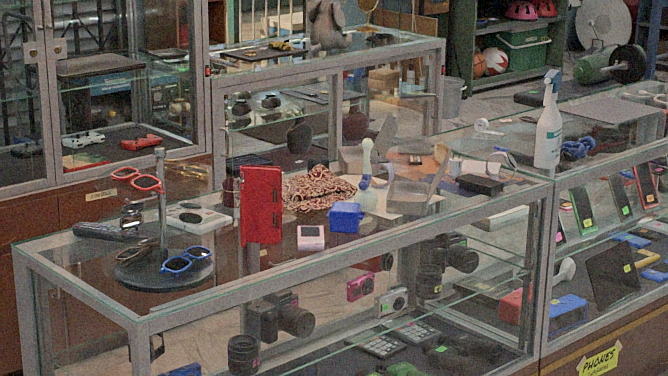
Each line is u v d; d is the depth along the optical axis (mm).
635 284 3261
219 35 6189
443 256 2714
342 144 4742
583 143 2913
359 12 7326
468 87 7481
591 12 8830
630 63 5614
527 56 8024
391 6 7525
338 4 4186
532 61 8083
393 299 2488
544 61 8199
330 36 4199
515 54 7917
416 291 2581
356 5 7289
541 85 7875
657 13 5513
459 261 2705
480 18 7884
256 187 2218
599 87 5958
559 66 8169
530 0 8241
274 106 4231
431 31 6996
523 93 5798
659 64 8397
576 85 5998
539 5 8094
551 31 8155
